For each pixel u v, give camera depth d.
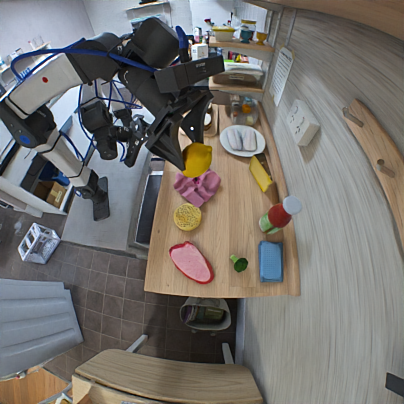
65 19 1.017
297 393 0.211
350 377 0.117
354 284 0.185
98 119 0.345
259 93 0.684
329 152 0.276
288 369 0.288
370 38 0.109
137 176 0.607
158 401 0.319
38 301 0.723
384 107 0.131
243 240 0.459
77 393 0.281
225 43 0.468
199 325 0.897
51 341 0.627
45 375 0.648
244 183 0.548
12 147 0.762
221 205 0.512
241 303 0.951
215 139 0.648
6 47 0.548
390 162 0.129
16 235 1.316
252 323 0.687
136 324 1.010
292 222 0.433
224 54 0.874
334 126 0.251
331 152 0.270
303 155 0.383
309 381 0.197
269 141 0.597
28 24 0.624
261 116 0.682
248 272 0.417
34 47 0.813
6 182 0.763
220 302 0.953
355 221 0.206
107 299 1.090
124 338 0.948
